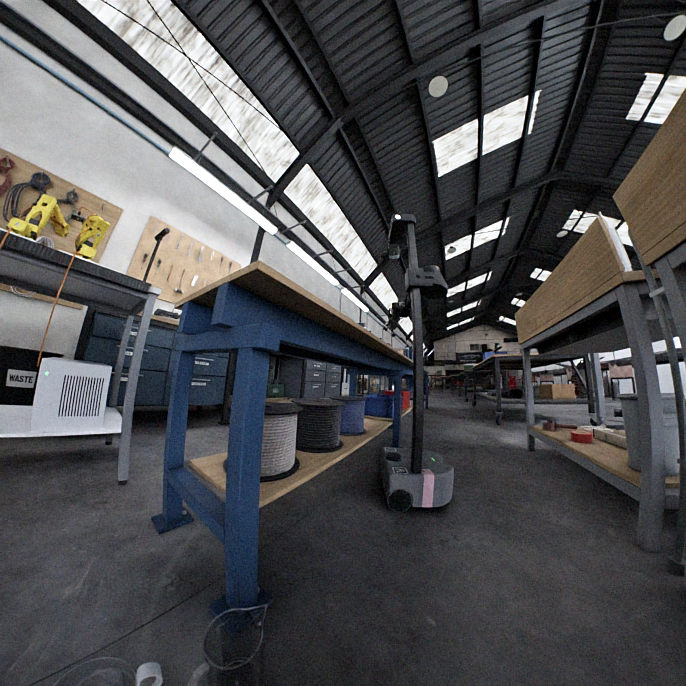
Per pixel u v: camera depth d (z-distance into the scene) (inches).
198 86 72.05
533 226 263.13
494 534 18.95
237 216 108.75
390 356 59.60
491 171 175.47
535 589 10.71
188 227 83.74
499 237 283.32
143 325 27.99
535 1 48.61
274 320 20.60
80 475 20.80
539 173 176.90
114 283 23.81
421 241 272.68
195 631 8.11
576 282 25.76
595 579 9.44
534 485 28.71
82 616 6.07
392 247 40.49
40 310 39.48
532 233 275.99
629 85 65.23
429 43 80.05
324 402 35.17
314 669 7.05
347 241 218.57
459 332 786.43
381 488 33.08
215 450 43.56
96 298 31.60
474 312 625.99
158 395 51.07
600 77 74.96
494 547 16.88
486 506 25.11
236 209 107.94
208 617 9.35
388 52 84.65
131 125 54.54
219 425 65.67
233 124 91.45
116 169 54.60
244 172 111.78
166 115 66.93
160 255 72.88
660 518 9.72
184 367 22.44
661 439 11.77
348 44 79.66
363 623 10.34
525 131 131.51
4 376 25.71
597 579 9.36
